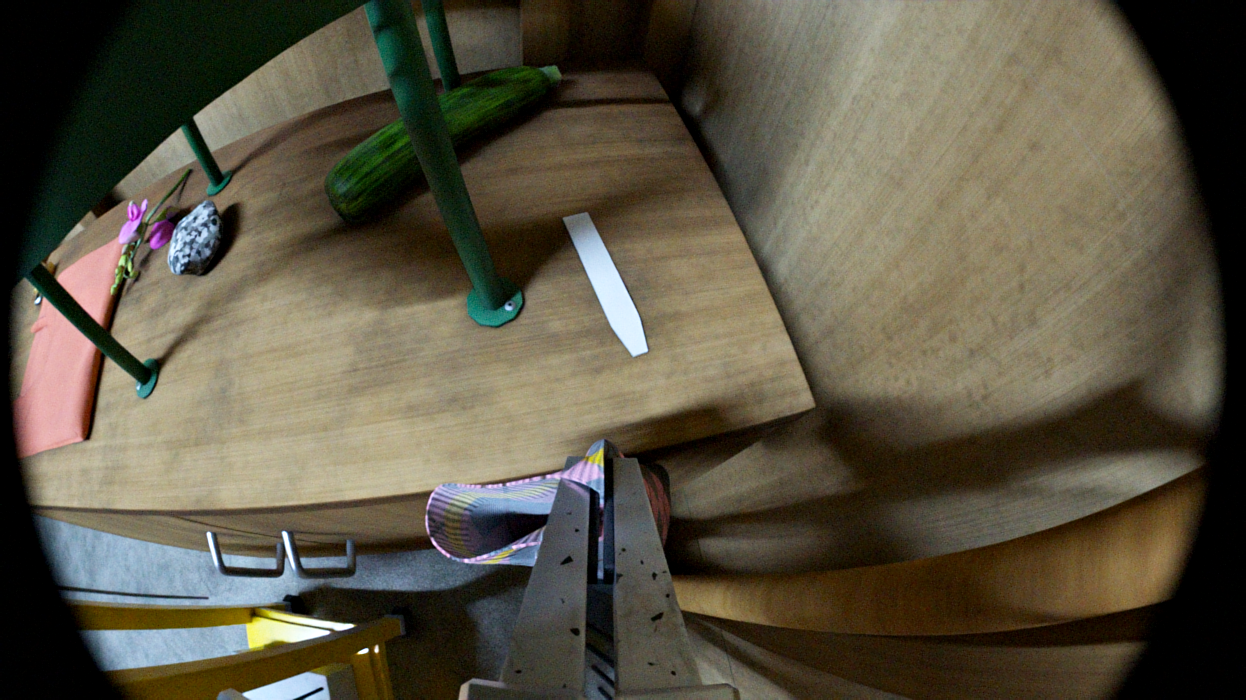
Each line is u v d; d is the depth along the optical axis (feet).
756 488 1.339
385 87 1.161
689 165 0.983
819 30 0.645
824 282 0.868
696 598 0.804
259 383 0.640
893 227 0.638
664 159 0.983
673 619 0.196
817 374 0.949
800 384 0.762
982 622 0.237
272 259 0.758
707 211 0.920
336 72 1.027
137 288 0.674
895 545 0.711
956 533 0.551
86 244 0.702
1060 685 0.195
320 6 0.209
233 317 0.687
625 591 0.214
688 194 0.937
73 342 0.530
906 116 0.533
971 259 0.489
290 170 0.879
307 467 0.595
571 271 0.812
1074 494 0.322
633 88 1.119
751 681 1.497
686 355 0.762
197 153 0.701
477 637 2.434
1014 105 0.332
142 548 1.998
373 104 1.013
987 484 0.490
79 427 0.445
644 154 0.983
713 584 0.772
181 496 0.511
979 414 0.509
